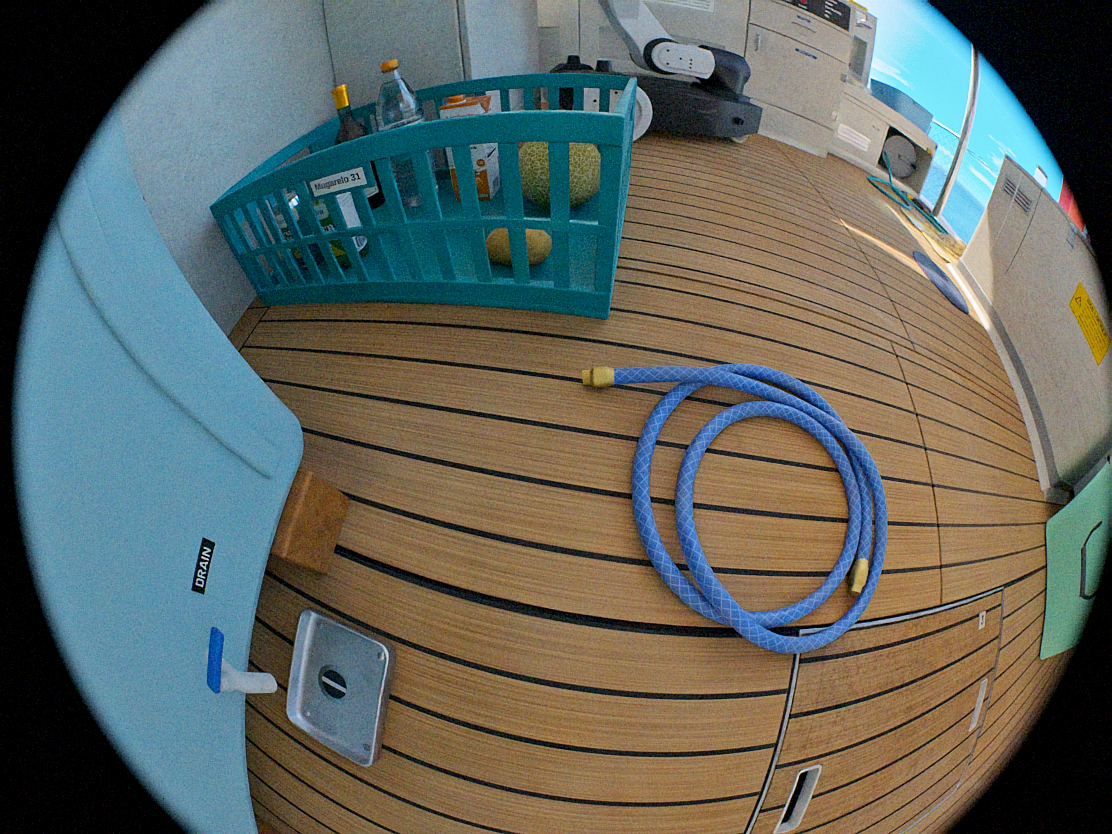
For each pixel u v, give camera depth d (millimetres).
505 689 237
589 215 527
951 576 239
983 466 306
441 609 270
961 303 538
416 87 479
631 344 403
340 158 254
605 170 263
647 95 667
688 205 582
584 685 240
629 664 247
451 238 503
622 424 354
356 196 302
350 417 361
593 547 297
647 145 775
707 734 209
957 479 302
